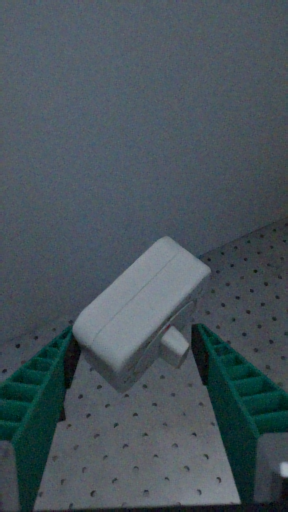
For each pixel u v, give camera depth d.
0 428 0.095
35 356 0.136
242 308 0.547
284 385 0.482
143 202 0.449
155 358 0.193
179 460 0.435
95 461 0.436
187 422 0.458
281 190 0.576
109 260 0.500
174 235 0.528
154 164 0.413
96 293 0.541
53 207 0.390
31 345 0.520
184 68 0.344
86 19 0.276
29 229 0.396
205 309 0.547
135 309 0.150
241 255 0.602
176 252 0.164
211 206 0.520
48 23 0.267
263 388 0.119
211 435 0.449
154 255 0.162
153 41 0.312
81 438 0.450
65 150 0.348
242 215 0.575
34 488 0.101
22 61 0.277
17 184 0.350
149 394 0.478
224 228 0.578
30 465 0.097
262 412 0.109
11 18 0.254
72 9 0.268
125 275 0.157
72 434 0.453
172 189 0.456
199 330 0.165
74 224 0.421
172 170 0.433
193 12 0.310
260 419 0.096
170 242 0.167
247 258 0.598
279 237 0.622
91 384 0.487
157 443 0.445
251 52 0.366
